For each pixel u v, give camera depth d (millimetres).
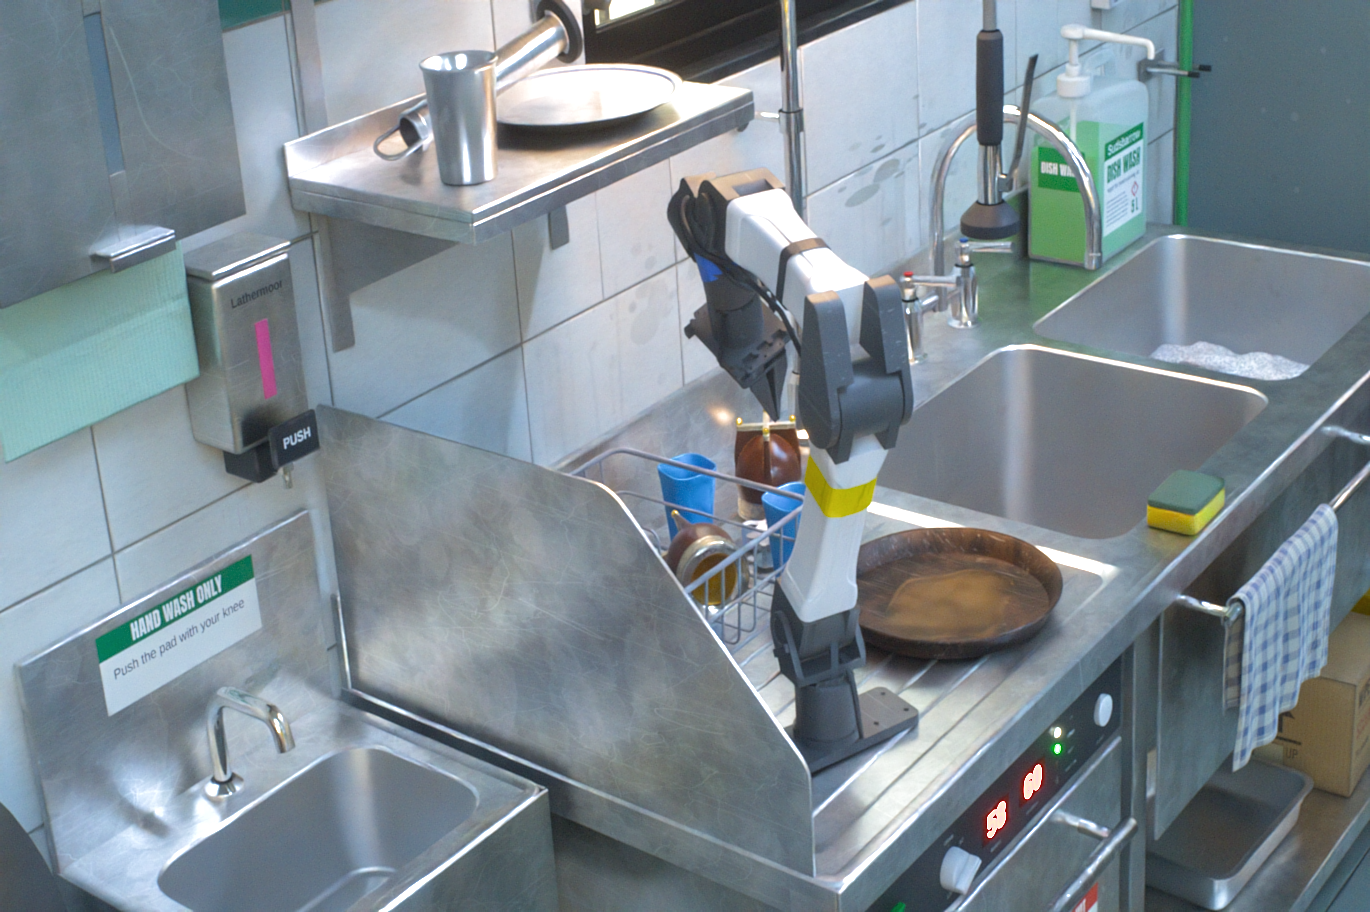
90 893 1913
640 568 1862
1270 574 2419
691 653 1853
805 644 1989
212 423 1968
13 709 1887
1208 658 2474
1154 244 3336
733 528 2515
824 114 2809
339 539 2148
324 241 2096
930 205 2929
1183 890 2974
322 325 2123
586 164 2003
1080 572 2339
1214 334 3360
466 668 2074
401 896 1865
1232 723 2580
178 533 2011
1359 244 3580
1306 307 3243
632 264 2521
